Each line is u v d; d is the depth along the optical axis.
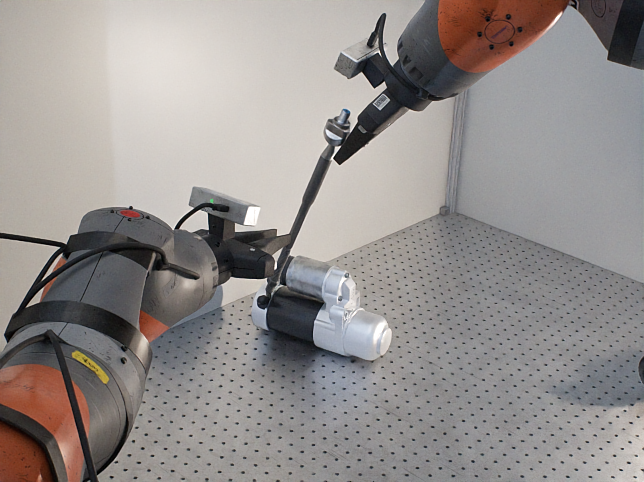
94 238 0.949
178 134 1.688
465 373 1.725
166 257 1.008
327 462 1.483
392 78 1.112
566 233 2.176
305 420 1.580
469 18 1.000
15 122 1.447
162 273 1.007
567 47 2.040
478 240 2.243
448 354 1.782
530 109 2.150
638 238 2.050
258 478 1.442
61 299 0.889
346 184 2.075
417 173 2.253
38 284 0.901
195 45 1.651
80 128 1.536
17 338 0.852
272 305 1.781
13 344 0.843
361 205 2.137
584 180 2.104
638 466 1.497
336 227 2.098
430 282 2.042
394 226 2.255
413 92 1.097
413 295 1.986
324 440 1.533
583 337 1.855
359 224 2.154
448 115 2.269
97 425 0.754
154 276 0.998
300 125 1.909
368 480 1.447
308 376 1.699
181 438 1.523
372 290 2.000
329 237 2.091
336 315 1.699
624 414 1.625
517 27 0.995
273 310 1.779
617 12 1.019
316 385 1.674
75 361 0.804
